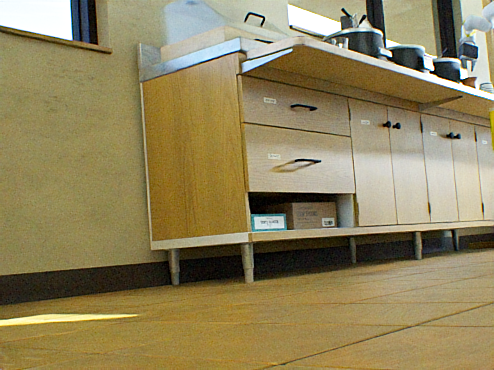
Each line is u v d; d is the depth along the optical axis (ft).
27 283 7.999
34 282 8.069
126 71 9.499
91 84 9.023
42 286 8.142
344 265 11.987
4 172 7.948
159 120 9.314
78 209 8.661
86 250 8.685
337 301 4.902
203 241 8.763
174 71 9.120
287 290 6.511
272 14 12.187
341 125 10.018
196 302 5.868
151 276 9.421
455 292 4.904
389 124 10.873
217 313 4.682
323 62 8.708
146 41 9.841
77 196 8.670
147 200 9.535
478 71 19.140
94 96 9.039
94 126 8.987
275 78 8.945
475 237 17.734
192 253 10.077
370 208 10.381
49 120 8.480
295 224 9.428
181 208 9.025
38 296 8.082
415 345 2.673
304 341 3.022
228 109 8.513
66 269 8.435
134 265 9.219
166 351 3.037
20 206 8.056
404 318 3.591
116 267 8.990
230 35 8.780
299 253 12.004
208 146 8.724
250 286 7.669
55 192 8.434
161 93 9.294
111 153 9.150
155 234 9.342
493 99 12.132
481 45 19.517
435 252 15.885
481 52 19.460
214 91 8.668
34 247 8.136
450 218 12.441
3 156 7.960
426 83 10.371
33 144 8.275
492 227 18.697
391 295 5.058
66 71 8.748
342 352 2.639
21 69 8.261
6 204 7.924
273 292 6.372
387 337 2.944
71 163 8.656
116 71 9.365
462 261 9.946
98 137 9.017
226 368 2.479
